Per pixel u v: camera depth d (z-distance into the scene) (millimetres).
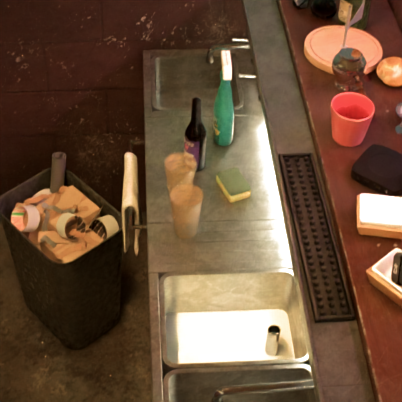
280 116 2119
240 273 2061
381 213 1805
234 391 1661
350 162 1960
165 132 2445
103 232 2690
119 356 2831
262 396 1936
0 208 2668
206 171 2327
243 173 2325
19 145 3055
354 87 2152
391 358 1558
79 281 2574
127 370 2791
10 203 2712
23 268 2737
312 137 2062
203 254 2104
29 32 2719
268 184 2295
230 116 2333
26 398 2697
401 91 2170
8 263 3121
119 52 2800
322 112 2095
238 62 2711
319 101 2128
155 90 2592
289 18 2413
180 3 2682
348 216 1831
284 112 2131
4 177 3160
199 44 2798
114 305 2824
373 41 2301
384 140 2022
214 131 2394
